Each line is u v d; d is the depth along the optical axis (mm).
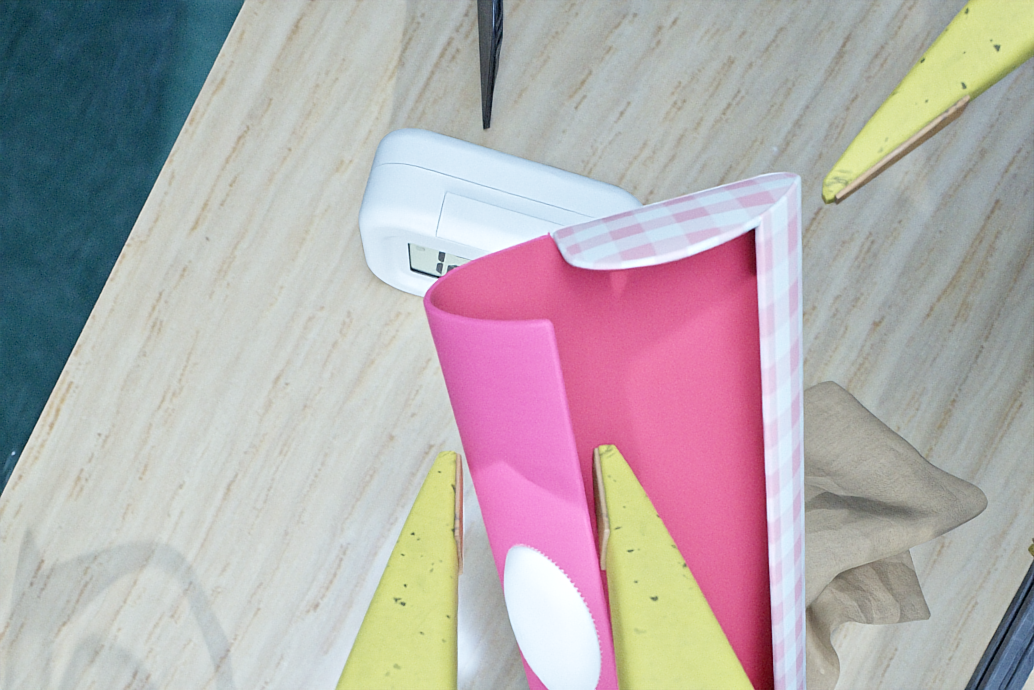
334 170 489
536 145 495
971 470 523
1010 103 510
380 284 494
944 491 463
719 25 496
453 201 406
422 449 502
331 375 496
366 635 185
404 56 487
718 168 502
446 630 186
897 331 515
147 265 486
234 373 492
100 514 493
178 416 492
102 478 492
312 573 503
